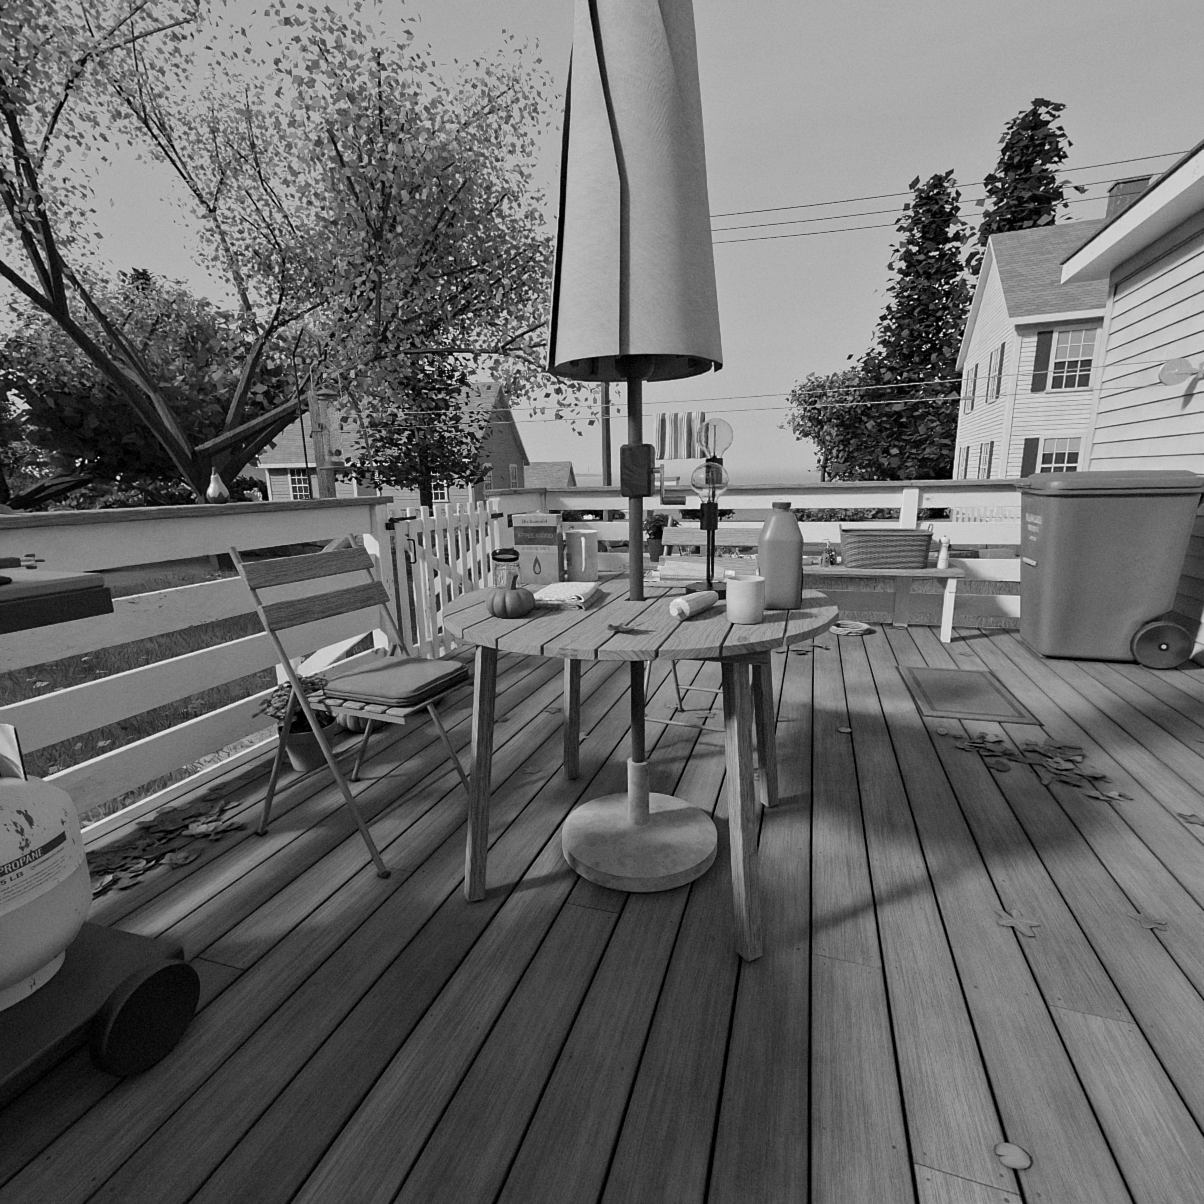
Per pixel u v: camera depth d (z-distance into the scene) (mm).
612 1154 1017
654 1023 1235
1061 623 3420
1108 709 2776
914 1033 1207
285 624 1717
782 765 2302
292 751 2305
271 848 1852
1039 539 3474
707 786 2157
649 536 4493
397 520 3170
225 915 1574
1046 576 3399
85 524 1878
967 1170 977
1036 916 1514
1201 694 2940
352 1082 1133
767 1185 959
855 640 3974
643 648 1191
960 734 2525
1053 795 2068
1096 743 2460
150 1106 1105
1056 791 2086
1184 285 3725
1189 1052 1168
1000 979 1331
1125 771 2216
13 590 987
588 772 2275
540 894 1619
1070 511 3274
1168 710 2756
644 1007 1272
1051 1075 1125
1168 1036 1200
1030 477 3673
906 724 2651
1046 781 2141
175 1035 1209
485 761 1534
